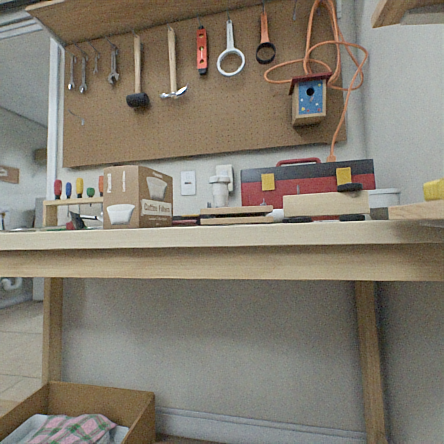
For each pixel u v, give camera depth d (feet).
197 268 1.322
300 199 1.341
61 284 3.359
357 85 2.869
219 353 2.966
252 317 2.918
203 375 2.986
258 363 2.866
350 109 2.865
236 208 1.276
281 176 2.172
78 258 1.477
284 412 2.769
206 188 3.154
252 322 2.914
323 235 1.111
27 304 8.491
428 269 1.102
